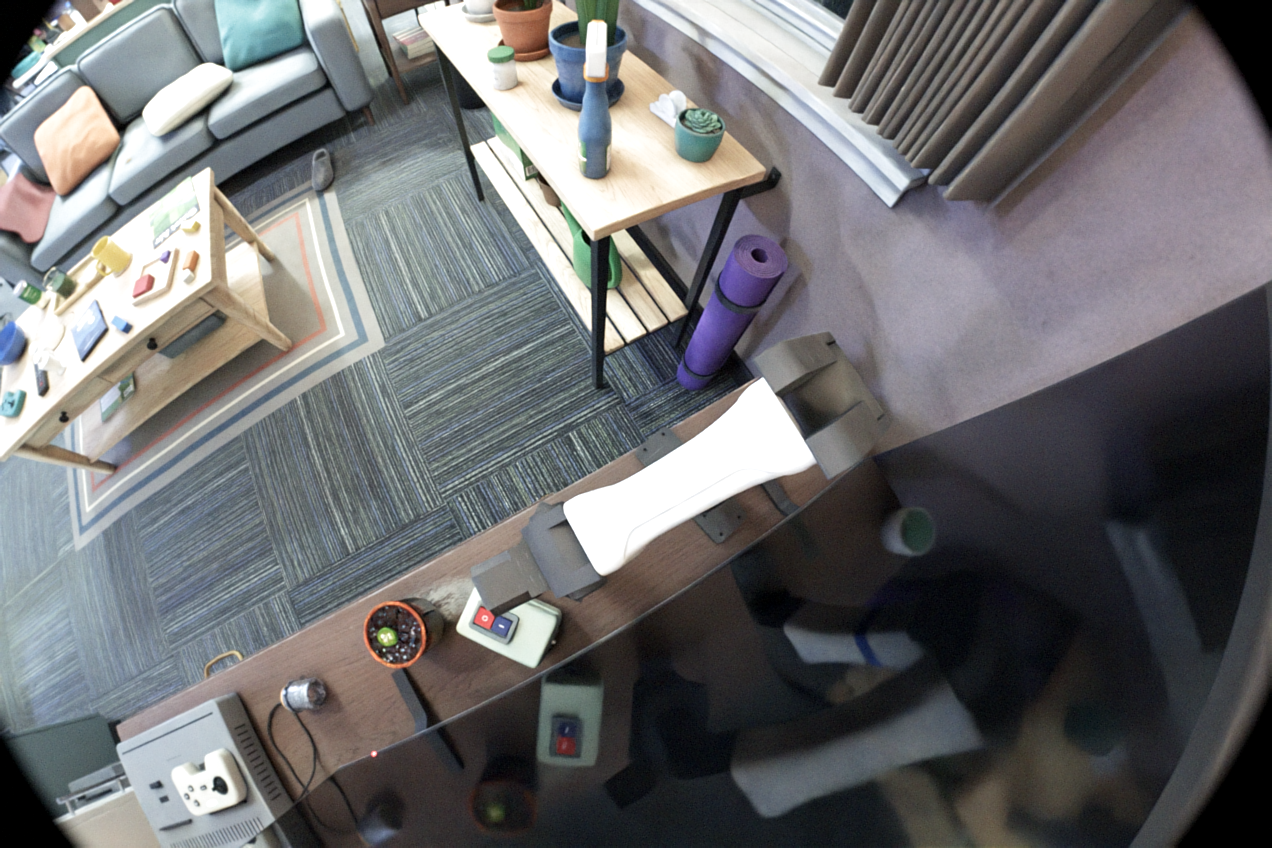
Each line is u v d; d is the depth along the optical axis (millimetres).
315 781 465
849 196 628
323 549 1087
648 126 677
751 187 758
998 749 79
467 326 1339
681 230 1170
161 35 946
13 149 764
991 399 563
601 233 605
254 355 1254
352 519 1123
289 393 1222
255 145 1327
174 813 352
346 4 2168
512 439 1236
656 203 614
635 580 616
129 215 1133
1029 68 239
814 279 816
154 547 1008
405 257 1412
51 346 730
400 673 532
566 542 326
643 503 293
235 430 1166
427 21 800
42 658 775
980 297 507
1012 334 484
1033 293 428
